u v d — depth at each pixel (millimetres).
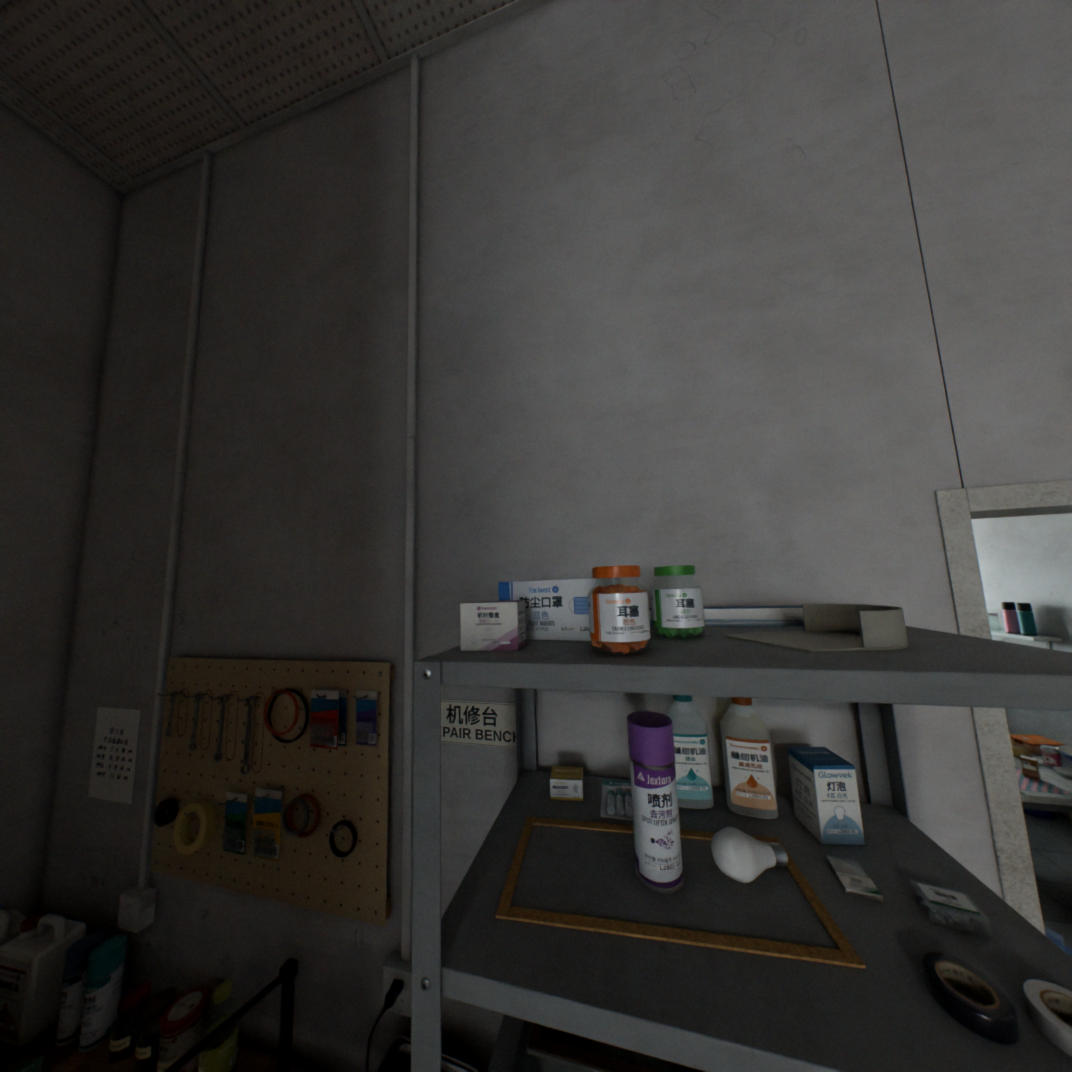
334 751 870
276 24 999
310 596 965
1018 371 626
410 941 784
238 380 1125
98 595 1188
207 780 961
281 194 1166
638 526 764
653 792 454
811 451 695
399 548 910
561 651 429
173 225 1297
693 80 839
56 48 1029
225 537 1068
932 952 345
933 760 600
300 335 1077
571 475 814
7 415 1105
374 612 909
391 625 892
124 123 1196
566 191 895
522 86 964
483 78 1001
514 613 448
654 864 446
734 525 716
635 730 474
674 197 821
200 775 968
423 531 897
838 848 502
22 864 1083
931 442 647
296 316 1090
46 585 1159
